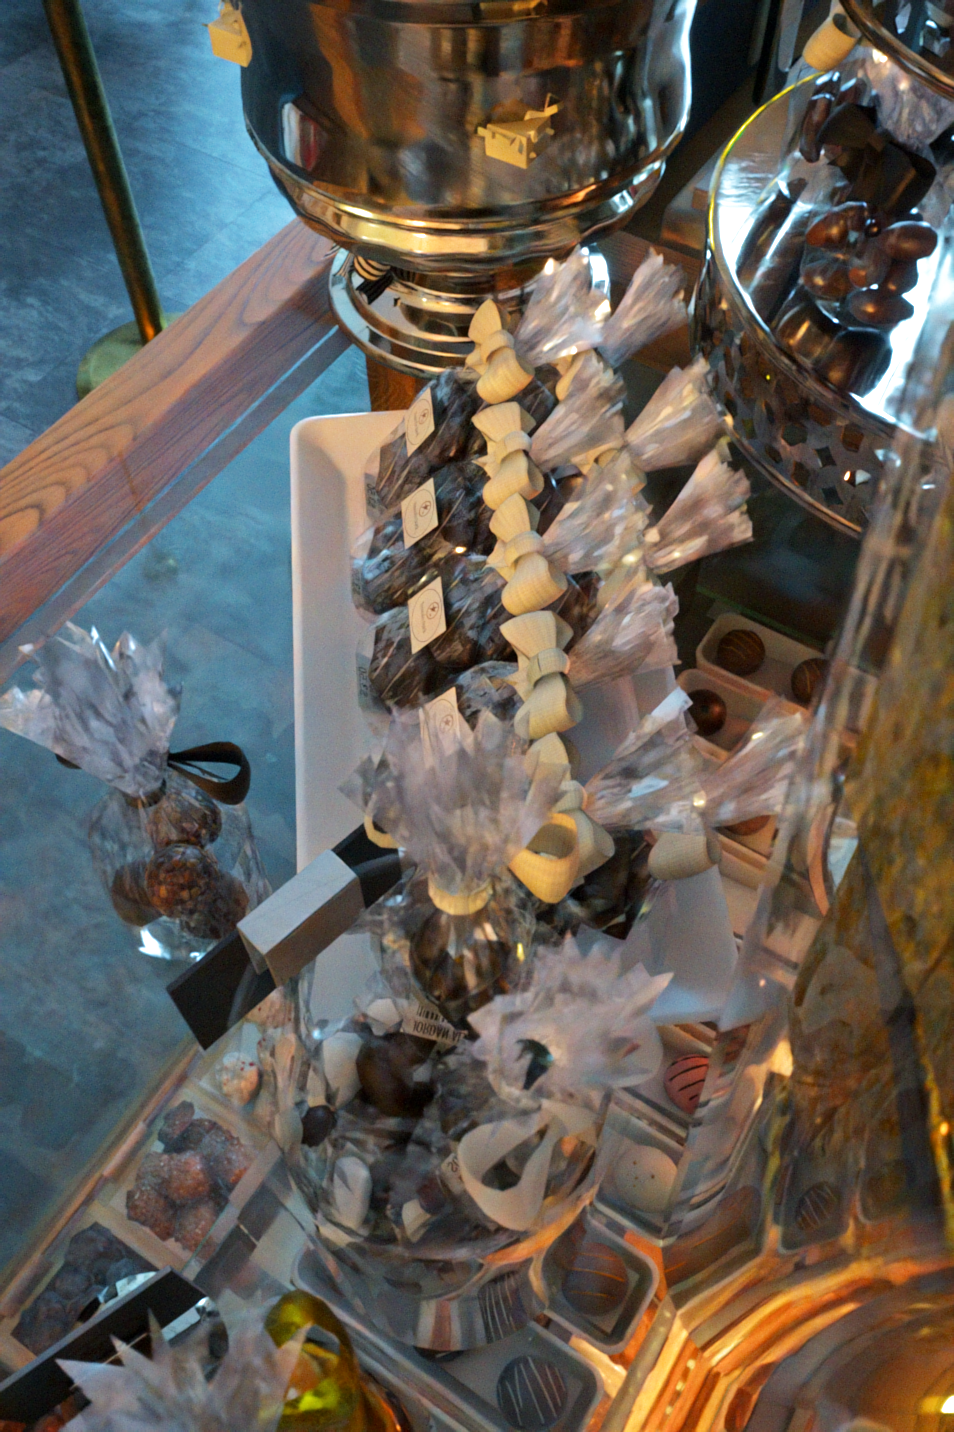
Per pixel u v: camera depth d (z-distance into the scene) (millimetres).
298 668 572
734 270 514
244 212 2455
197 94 2694
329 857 323
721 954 495
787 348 486
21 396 2161
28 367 2203
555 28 509
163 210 2460
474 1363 648
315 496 643
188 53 2789
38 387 2174
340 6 499
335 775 553
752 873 797
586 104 557
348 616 613
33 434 2108
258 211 2456
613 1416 864
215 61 2769
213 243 2400
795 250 522
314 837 527
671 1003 487
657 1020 477
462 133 554
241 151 2572
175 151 2574
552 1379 618
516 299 708
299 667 573
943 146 564
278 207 2463
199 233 2418
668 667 571
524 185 577
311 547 620
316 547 623
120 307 2294
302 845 521
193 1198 1140
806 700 871
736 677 881
